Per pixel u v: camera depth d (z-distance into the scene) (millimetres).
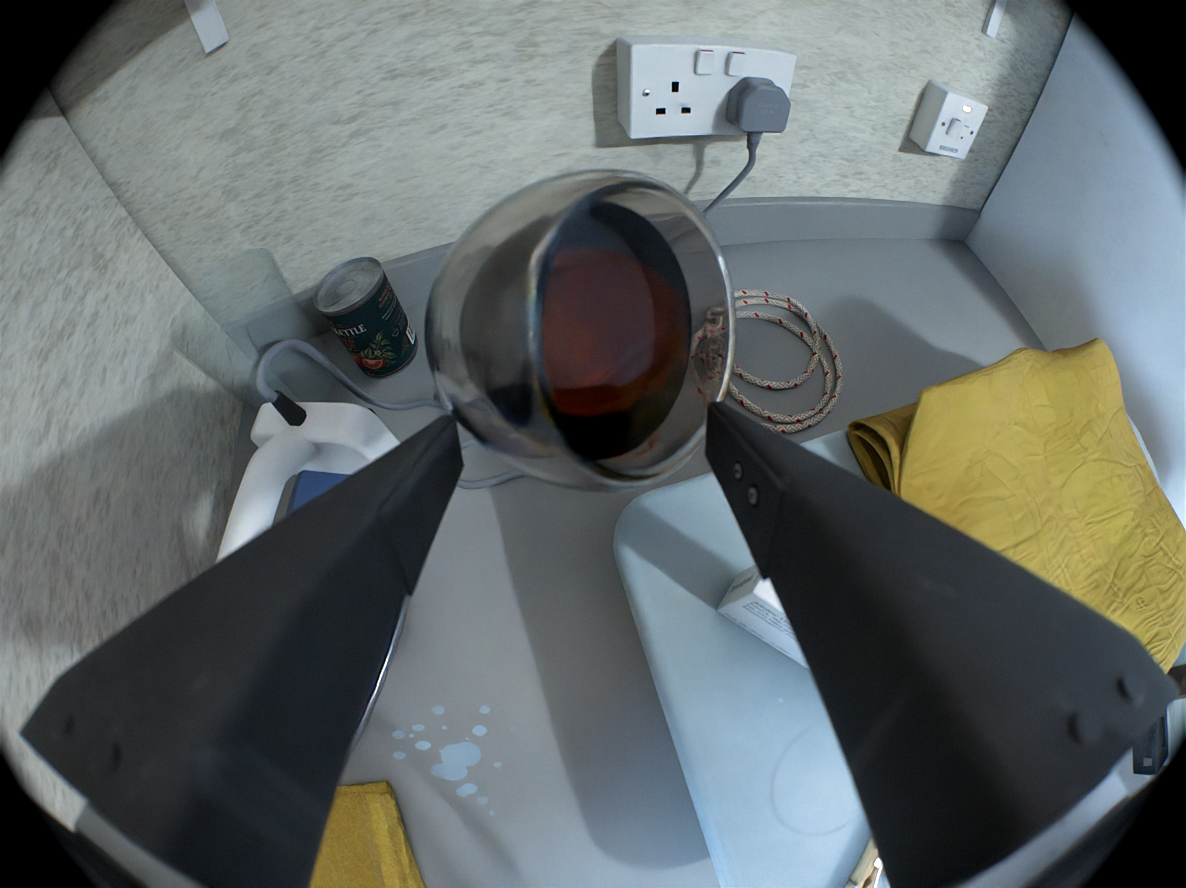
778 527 78
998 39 197
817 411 363
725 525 234
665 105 283
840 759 173
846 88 298
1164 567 129
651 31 248
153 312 267
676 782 251
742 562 225
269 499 211
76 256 164
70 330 168
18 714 71
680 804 243
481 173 344
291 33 174
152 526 247
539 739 269
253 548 60
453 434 121
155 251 262
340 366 417
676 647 208
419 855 226
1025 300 420
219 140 220
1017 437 218
